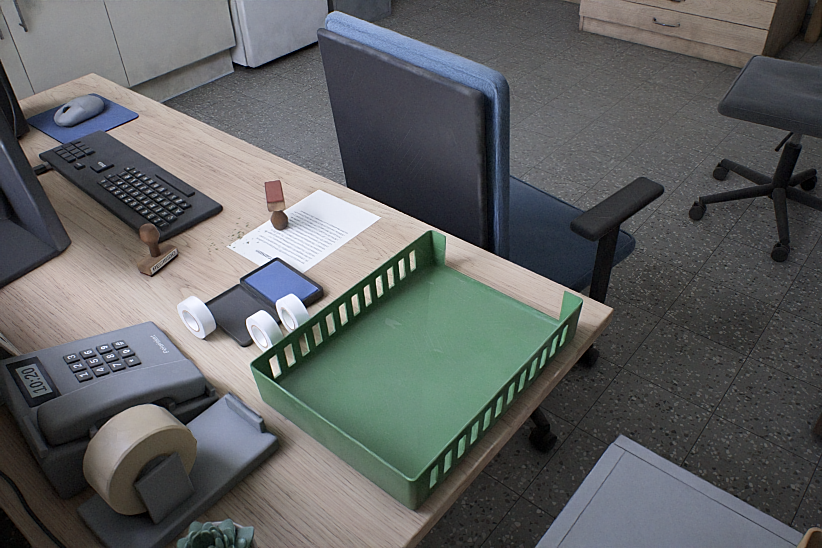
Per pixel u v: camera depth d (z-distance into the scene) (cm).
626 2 346.8
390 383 84.5
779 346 186.3
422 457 75.9
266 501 72.7
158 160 130.7
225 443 76.4
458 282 99.0
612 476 74.8
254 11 324.9
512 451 163.1
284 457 77.0
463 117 101.1
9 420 82.4
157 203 116.0
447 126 105.2
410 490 68.1
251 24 326.6
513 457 161.8
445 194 115.7
